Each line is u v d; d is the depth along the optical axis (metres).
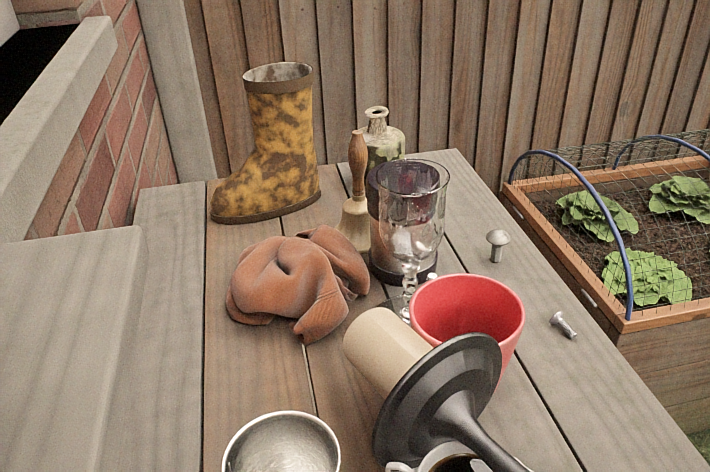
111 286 0.210
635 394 0.562
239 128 1.487
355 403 0.567
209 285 0.729
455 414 0.429
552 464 0.503
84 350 0.183
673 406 1.385
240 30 1.356
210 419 0.557
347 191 0.915
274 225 0.838
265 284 0.622
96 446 0.154
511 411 0.552
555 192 1.685
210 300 0.704
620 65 1.614
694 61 1.654
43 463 0.149
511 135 1.663
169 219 0.862
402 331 0.485
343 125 1.543
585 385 0.574
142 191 0.937
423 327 0.577
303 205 0.869
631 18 1.541
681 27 1.585
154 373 0.609
